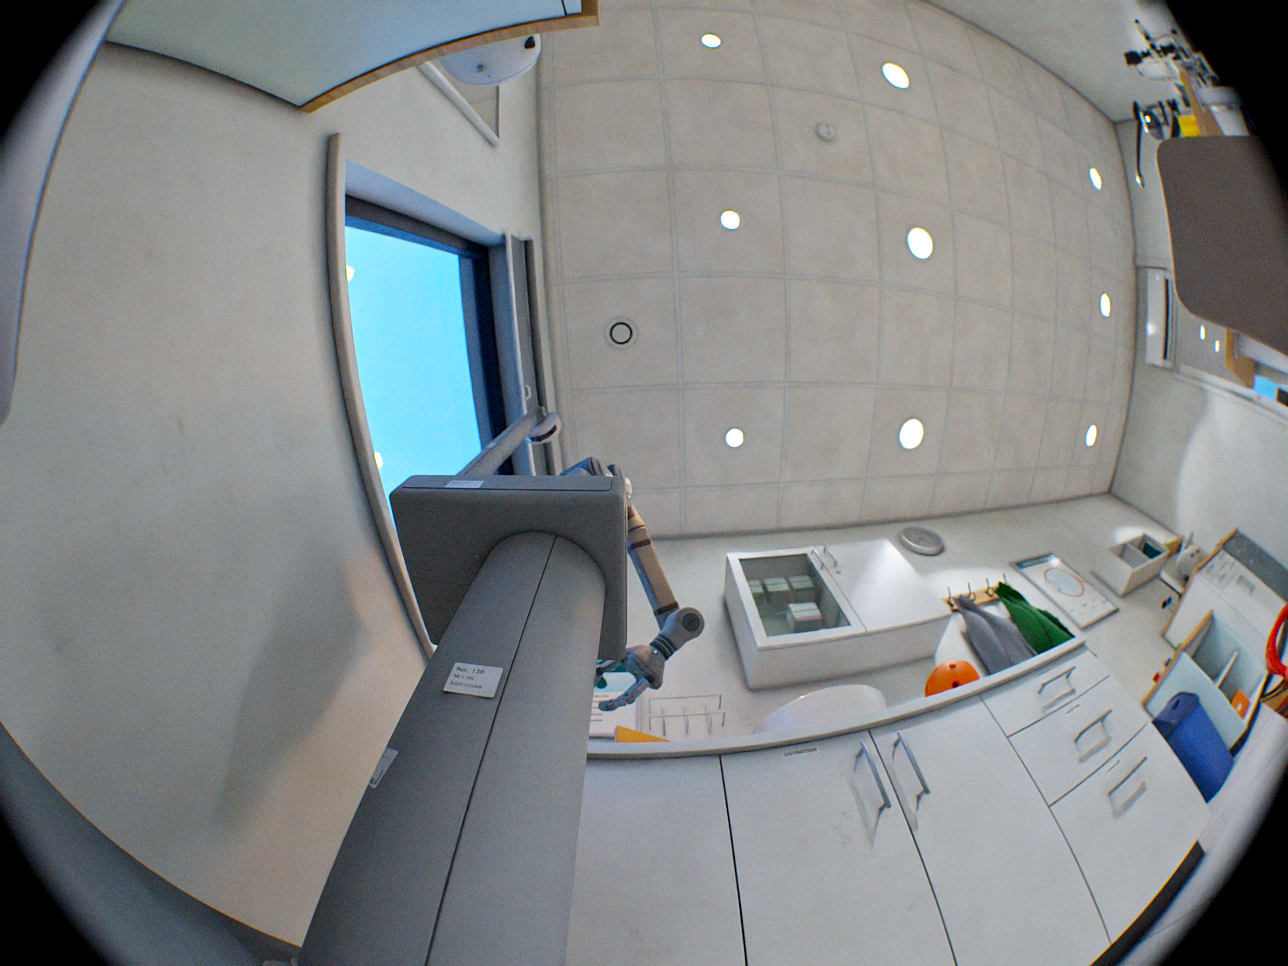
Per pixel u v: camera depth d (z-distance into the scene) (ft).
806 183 5.680
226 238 0.884
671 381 7.129
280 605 1.286
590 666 1.267
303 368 1.491
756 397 7.196
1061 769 1.211
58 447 0.325
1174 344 4.099
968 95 4.263
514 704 0.906
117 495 0.559
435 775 0.663
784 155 5.499
